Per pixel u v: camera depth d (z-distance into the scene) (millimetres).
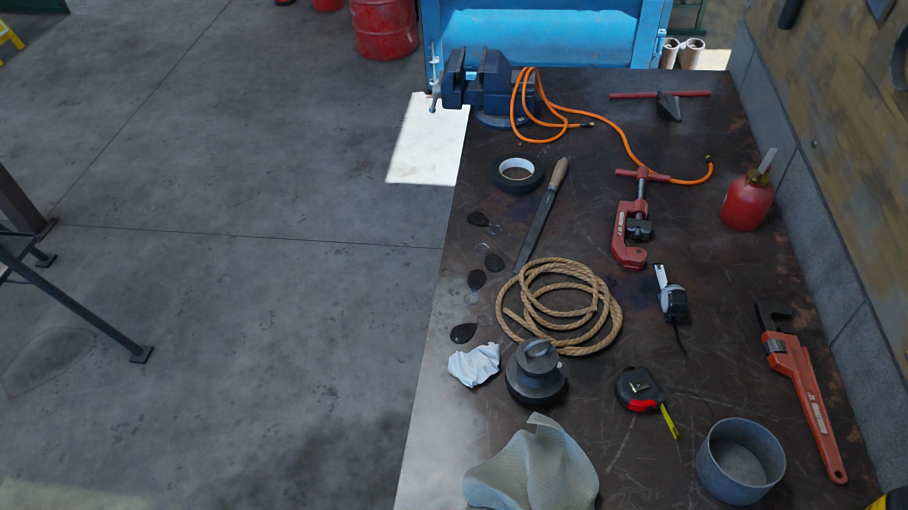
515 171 1373
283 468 1826
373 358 2082
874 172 885
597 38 2882
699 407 945
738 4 3729
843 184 969
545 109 1537
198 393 2026
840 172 981
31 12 4269
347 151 2916
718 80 1583
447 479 890
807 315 1054
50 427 1970
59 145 3095
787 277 1115
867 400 895
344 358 2089
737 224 1193
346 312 2229
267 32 3840
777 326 1041
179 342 2178
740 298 1087
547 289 1116
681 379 981
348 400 1974
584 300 1105
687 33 3495
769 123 1333
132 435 1932
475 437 933
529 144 1439
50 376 2109
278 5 4110
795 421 920
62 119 3266
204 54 3685
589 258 1176
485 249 1209
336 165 2844
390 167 2810
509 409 962
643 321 1065
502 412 959
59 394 2055
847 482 853
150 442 1912
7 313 2323
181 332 2210
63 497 1804
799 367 967
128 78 3534
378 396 1978
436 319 1095
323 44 3684
